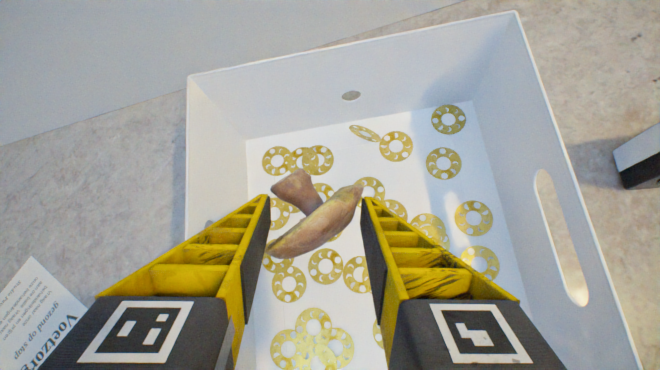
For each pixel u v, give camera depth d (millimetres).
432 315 86
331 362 301
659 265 290
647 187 301
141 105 417
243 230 126
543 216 247
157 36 336
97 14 300
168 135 399
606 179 316
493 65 290
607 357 198
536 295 276
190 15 323
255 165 368
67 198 394
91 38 320
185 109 406
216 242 127
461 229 317
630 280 290
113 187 390
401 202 333
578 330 224
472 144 340
